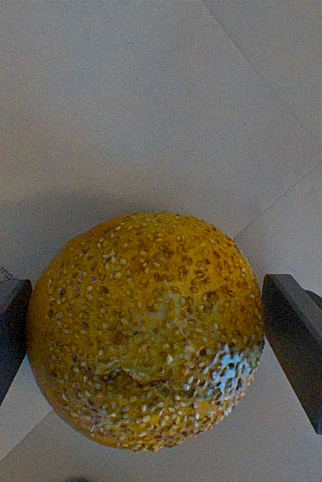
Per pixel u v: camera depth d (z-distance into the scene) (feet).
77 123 0.367
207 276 0.286
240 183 0.380
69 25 0.355
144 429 0.296
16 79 0.360
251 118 0.371
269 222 0.390
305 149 0.377
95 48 0.358
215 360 0.284
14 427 0.410
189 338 0.278
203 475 0.427
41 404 0.408
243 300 0.300
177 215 0.329
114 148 0.371
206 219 0.385
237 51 0.362
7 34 0.355
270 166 0.379
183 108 0.368
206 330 0.279
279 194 0.383
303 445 0.425
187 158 0.375
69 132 0.368
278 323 0.328
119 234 0.303
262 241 0.392
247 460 0.426
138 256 0.286
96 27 0.356
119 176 0.376
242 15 0.361
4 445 0.413
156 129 0.370
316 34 0.365
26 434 0.412
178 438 0.310
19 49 0.357
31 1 0.352
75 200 0.378
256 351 0.318
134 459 0.423
